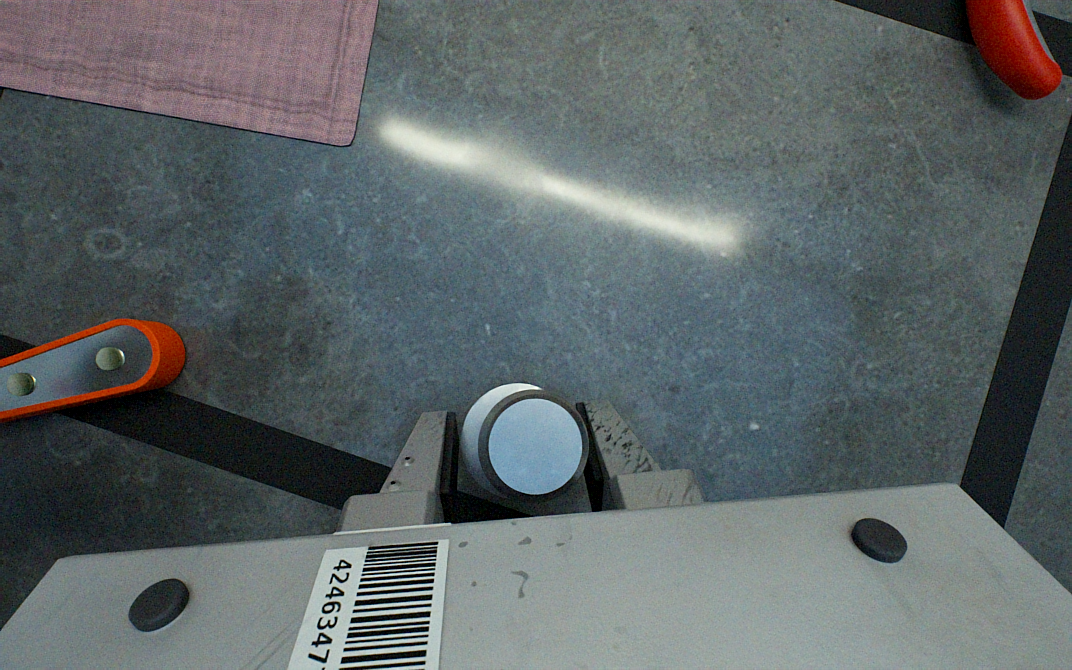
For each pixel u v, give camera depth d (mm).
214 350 175
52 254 174
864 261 181
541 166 179
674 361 178
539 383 177
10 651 57
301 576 64
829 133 182
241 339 175
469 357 177
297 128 176
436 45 179
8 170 175
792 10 183
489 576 64
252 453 174
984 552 64
